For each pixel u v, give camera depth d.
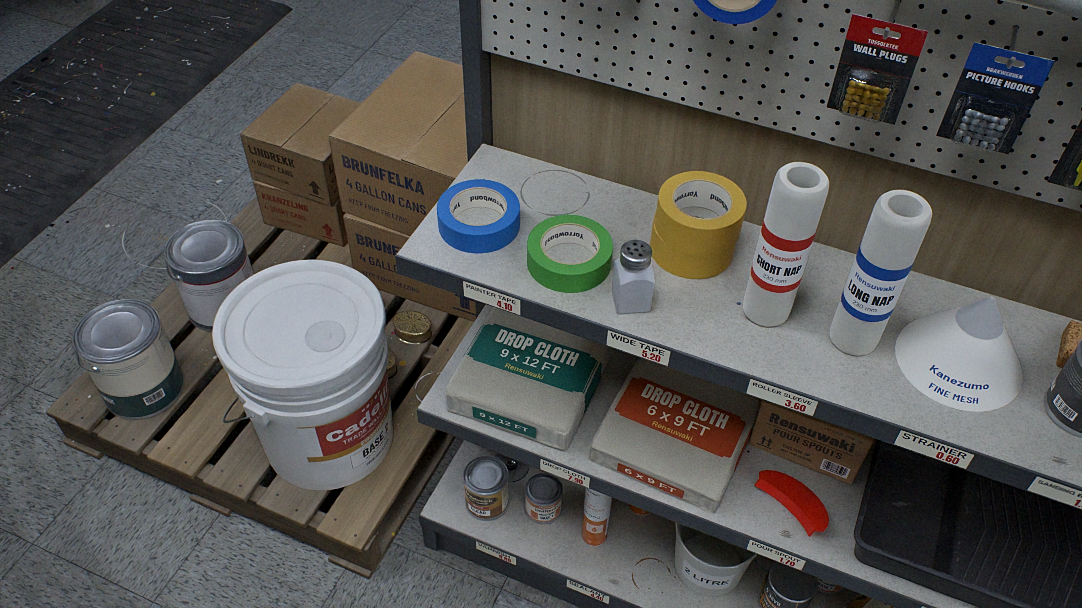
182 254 2.078
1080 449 1.125
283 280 1.811
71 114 2.888
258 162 2.271
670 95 1.294
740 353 1.213
